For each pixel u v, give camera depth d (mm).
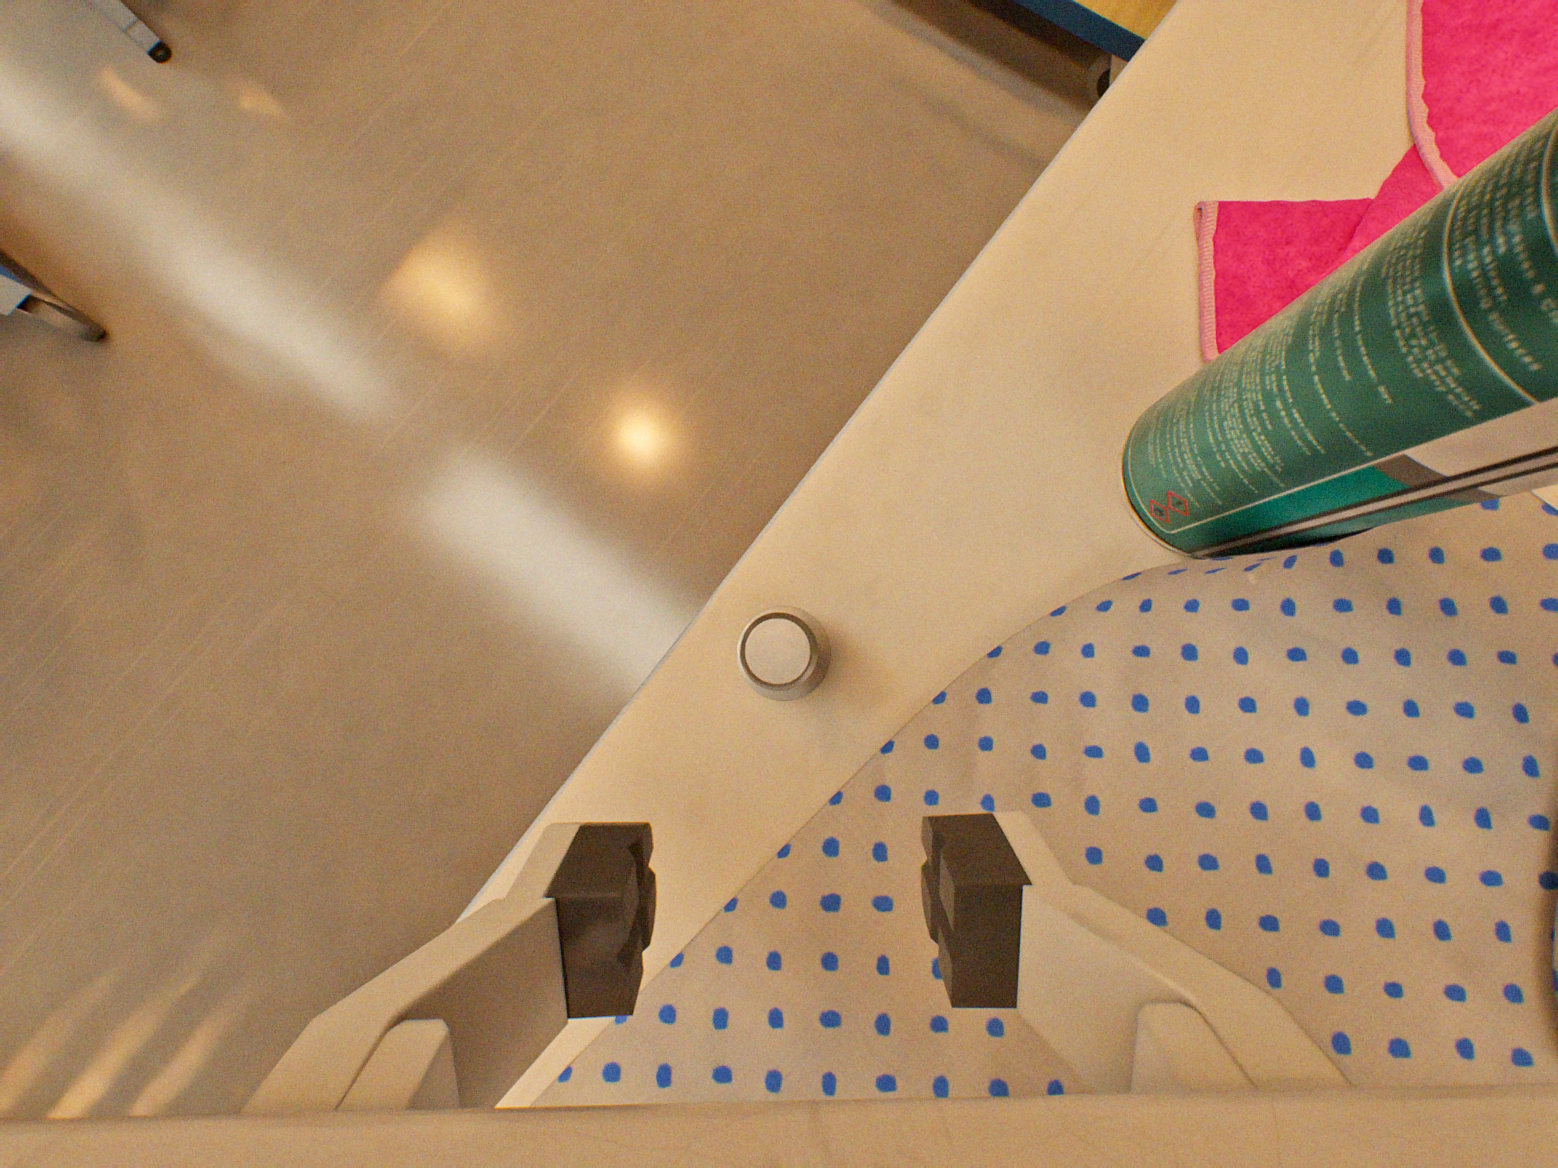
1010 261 245
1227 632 214
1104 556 223
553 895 77
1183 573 203
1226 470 171
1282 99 252
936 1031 197
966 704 213
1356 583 215
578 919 77
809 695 219
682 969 203
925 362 239
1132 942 66
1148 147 251
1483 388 109
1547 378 101
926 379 238
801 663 157
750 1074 197
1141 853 203
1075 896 74
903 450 233
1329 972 195
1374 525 160
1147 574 197
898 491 230
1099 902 73
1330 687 209
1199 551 210
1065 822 206
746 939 204
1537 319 98
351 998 62
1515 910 195
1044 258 244
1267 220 235
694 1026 200
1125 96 256
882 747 213
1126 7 1093
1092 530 225
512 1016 72
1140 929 68
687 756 217
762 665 157
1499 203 102
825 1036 198
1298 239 235
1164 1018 57
